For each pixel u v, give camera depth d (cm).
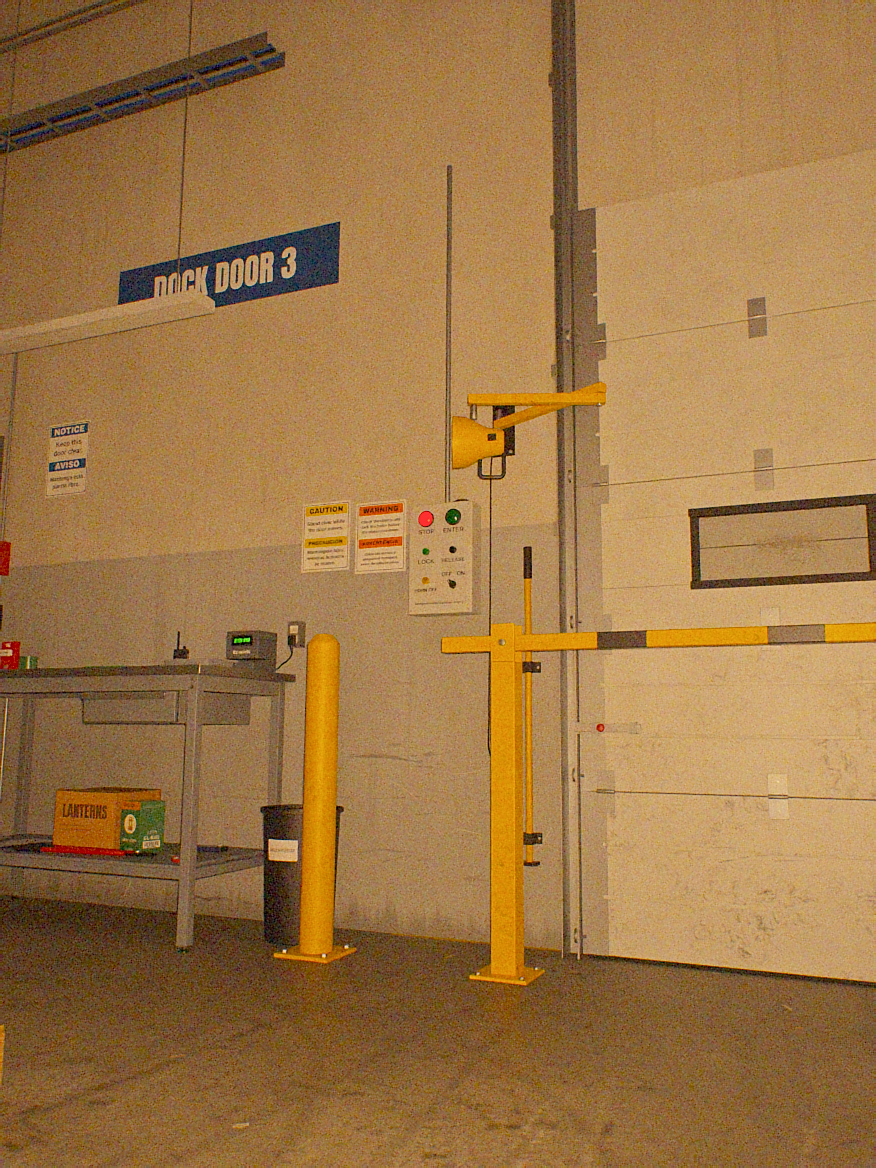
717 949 309.7
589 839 330.9
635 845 324.4
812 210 331.0
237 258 439.6
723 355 336.2
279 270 428.9
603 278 358.4
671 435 339.6
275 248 431.6
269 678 376.2
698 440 335.5
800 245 330.9
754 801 311.6
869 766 299.6
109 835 378.4
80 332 391.7
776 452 324.3
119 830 380.1
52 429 471.1
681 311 344.5
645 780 326.3
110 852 358.4
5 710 454.6
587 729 334.8
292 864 344.1
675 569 332.4
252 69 449.9
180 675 344.4
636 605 336.0
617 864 326.1
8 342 402.4
